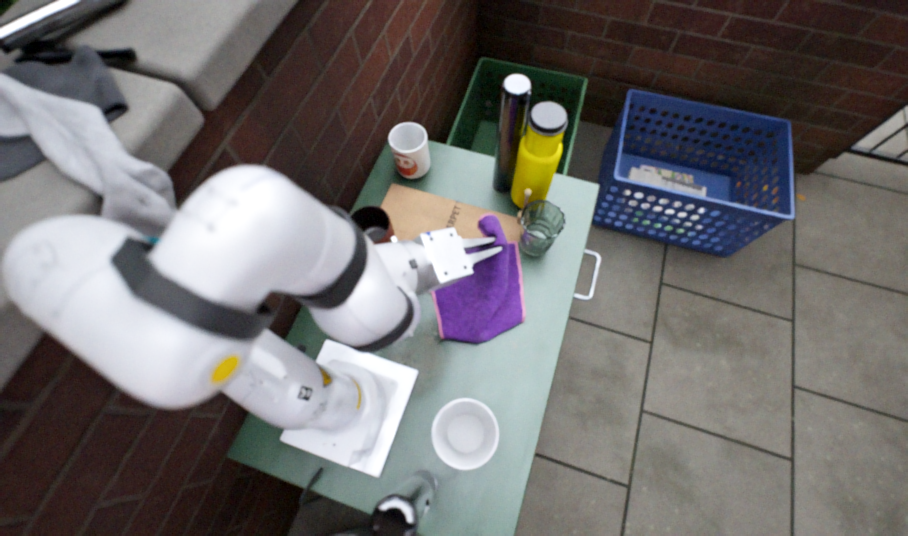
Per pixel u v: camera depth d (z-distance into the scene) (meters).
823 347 1.265
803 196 1.486
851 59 1.131
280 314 0.734
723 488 1.113
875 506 1.089
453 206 0.813
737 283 1.356
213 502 0.701
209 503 0.690
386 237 0.708
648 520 1.086
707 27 1.178
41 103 0.362
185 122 0.406
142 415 0.494
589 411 1.201
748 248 1.408
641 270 1.381
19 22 0.381
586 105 1.574
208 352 0.230
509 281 0.743
